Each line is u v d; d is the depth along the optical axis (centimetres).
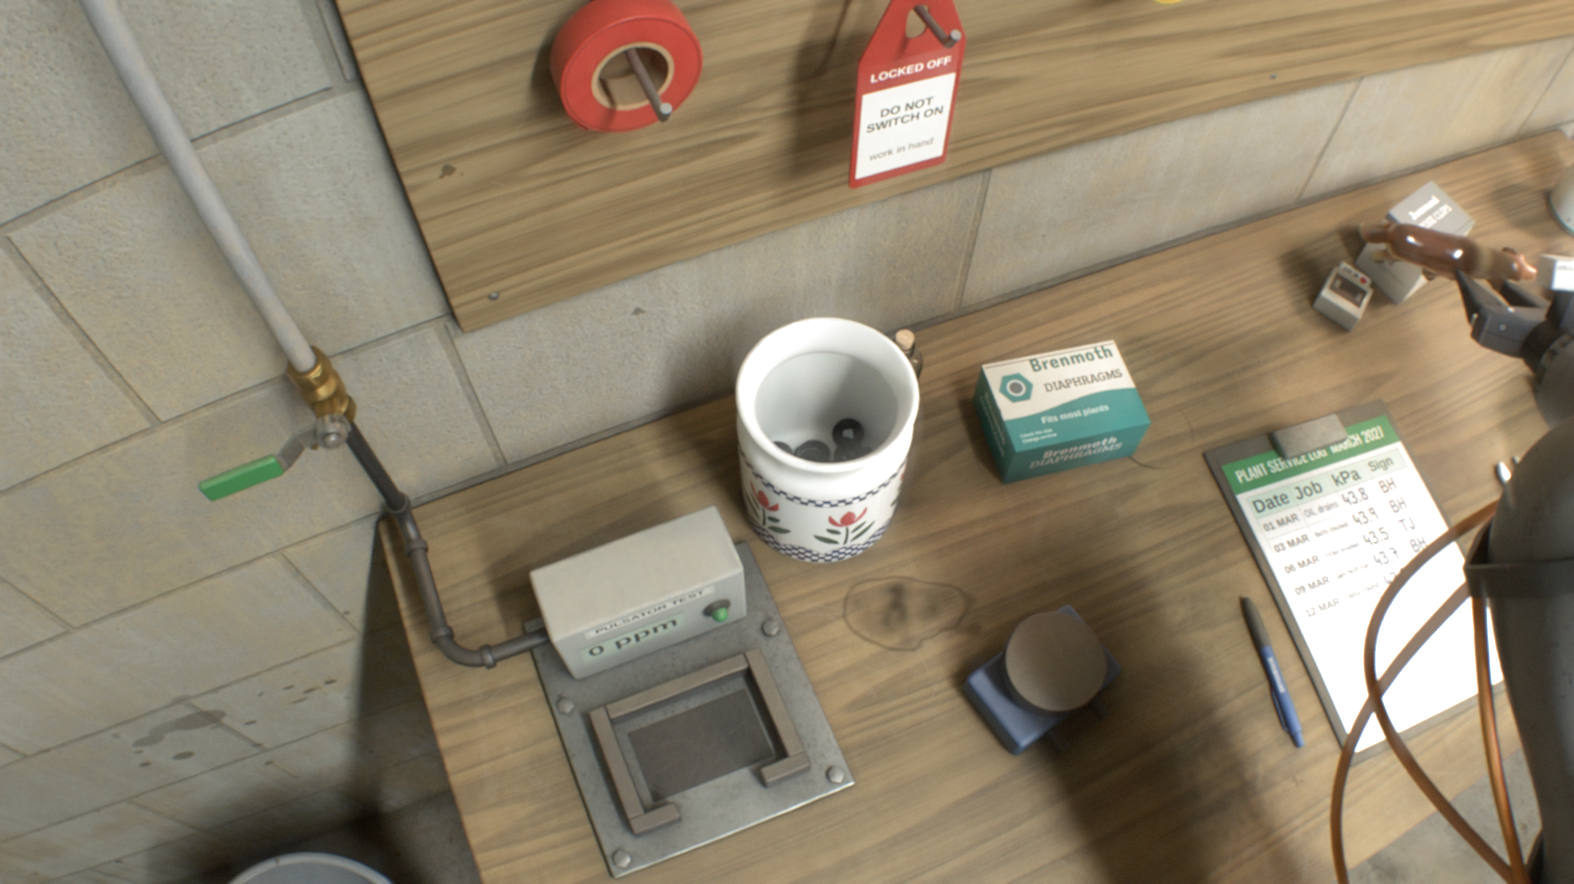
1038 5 68.2
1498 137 118.2
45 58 43.0
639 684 83.9
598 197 68.1
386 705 127.2
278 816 146.5
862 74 58.8
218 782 127.0
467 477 92.4
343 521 89.8
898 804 80.5
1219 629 87.6
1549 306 76.0
